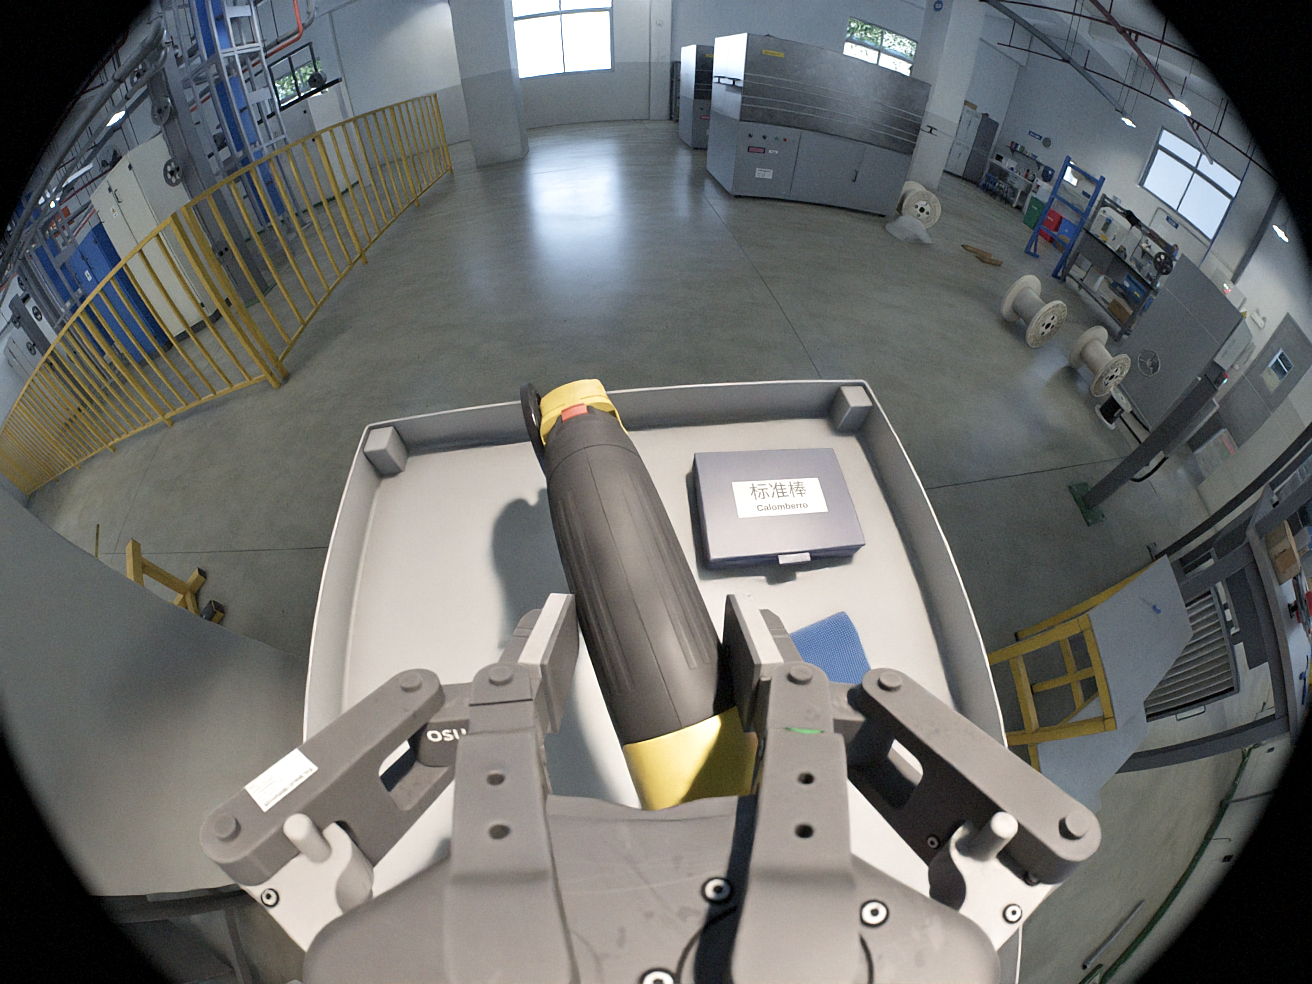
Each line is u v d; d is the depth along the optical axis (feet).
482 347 5.265
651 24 12.853
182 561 3.244
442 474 1.069
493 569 0.921
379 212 10.081
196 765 1.055
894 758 0.217
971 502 3.925
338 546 0.824
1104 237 11.677
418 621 0.840
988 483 4.077
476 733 0.173
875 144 7.251
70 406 2.771
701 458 1.015
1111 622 1.215
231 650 1.733
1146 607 1.211
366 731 0.170
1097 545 3.514
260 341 4.449
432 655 0.798
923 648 0.803
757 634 0.301
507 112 10.546
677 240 7.156
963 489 4.025
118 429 4.977
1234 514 2.753
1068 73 7.217
